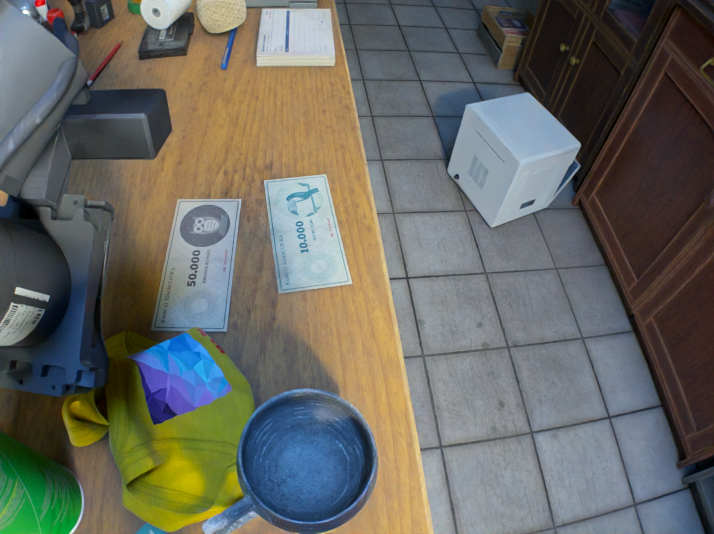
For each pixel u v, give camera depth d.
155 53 0.644
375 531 0.331
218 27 0.671
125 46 0.670
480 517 1.193
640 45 1.405
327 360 0.408
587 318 1.578
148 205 0.491
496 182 1.646
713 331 1.165
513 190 1.608
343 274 0.457
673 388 1.319
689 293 1.263
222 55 0.661
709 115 1.118
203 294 0.434
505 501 1.220
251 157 0.541
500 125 1.588
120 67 0.636
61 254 0.212
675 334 1.326
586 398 1.408
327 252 0.471
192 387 0.355
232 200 0.499
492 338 1.511
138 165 0.523
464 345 1.491
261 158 0.541
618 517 1.193
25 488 0.244
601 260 1.731
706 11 1.070
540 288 1.636
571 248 1.752
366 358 0.412
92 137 0.218
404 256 1.671
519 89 2.337
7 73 0.126
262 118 0.582
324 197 0.512
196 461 0.338
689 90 1.178
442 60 2.425
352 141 0.568
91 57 0.651
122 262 0.448
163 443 0.326
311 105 0.603
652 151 1.386
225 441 0.349
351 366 0.406
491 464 1.279
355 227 0.493
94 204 0.231
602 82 1.662
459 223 1.777
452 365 1.449
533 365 1.465
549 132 1.595
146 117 0.212
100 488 0.328
